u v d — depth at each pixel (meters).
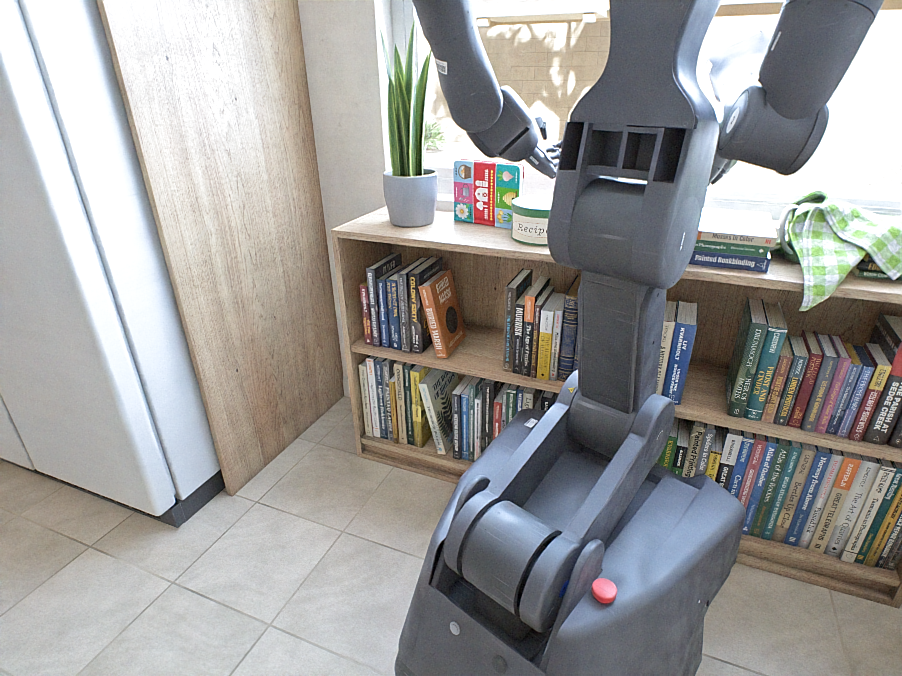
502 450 1.214
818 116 0.608
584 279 0.928
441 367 1.497
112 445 1.345
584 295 0.946
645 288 0.885
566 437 1.128
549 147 1.071
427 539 1.469
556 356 1.373
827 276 1.037
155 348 1.319
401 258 1.614
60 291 1.151
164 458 1.415
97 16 1.068
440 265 1.563
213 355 1.459
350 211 1.763
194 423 1.474
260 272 1.573
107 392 1.249
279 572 1.375
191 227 1.324
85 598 1.311
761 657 1.168
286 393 1.781
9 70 0.949
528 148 0.940
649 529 1.003
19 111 0.974
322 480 1.684
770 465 1.268
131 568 1.390
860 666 1.149
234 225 1.451
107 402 1.268
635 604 0.869
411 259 1.712
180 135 1.253
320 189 1.767
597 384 1.038
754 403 1.222
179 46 1.213
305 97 1.627
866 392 1.123
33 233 1.101
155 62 1.167
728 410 1.256
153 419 1.362
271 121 1.513
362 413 1.732
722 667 1.149
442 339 1.487
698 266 1.149
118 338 1.225
